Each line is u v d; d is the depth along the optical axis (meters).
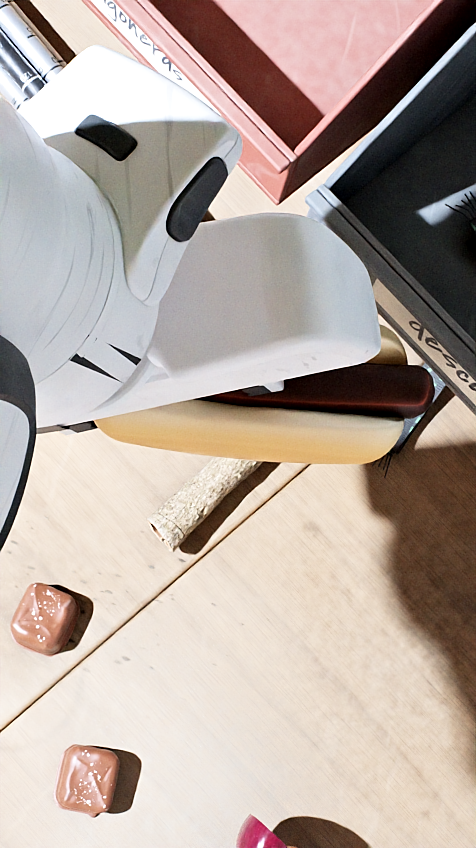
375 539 0.979
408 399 0.718
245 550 0.968
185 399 0.675
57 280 0.512
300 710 0.947
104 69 0.580
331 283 0.613
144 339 0.576
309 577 0.968
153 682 0.942
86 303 0.530
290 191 0.772
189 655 0.949
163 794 0.926
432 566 0.978
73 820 0.917
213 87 0.736
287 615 0.961
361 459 0.724
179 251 0.579
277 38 0.796
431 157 0.788
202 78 0.736
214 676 0.947
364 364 0.728
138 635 0.948
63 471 0.969
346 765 0.942
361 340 0.627
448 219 0.781
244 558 0.967
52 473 0.968
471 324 0.768
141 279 0.555
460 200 0.784
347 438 0.717
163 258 0.569
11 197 0.468
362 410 0.725
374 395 0.721
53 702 0.933
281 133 0.783
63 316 0.525
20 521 0.958
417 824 0.938
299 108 0.788
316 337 0.601
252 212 1.025
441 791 0.944
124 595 0.953
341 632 0.962
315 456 0.725
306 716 0.947
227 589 0.961
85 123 0.569
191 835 0.922
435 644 0.966
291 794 0.934
